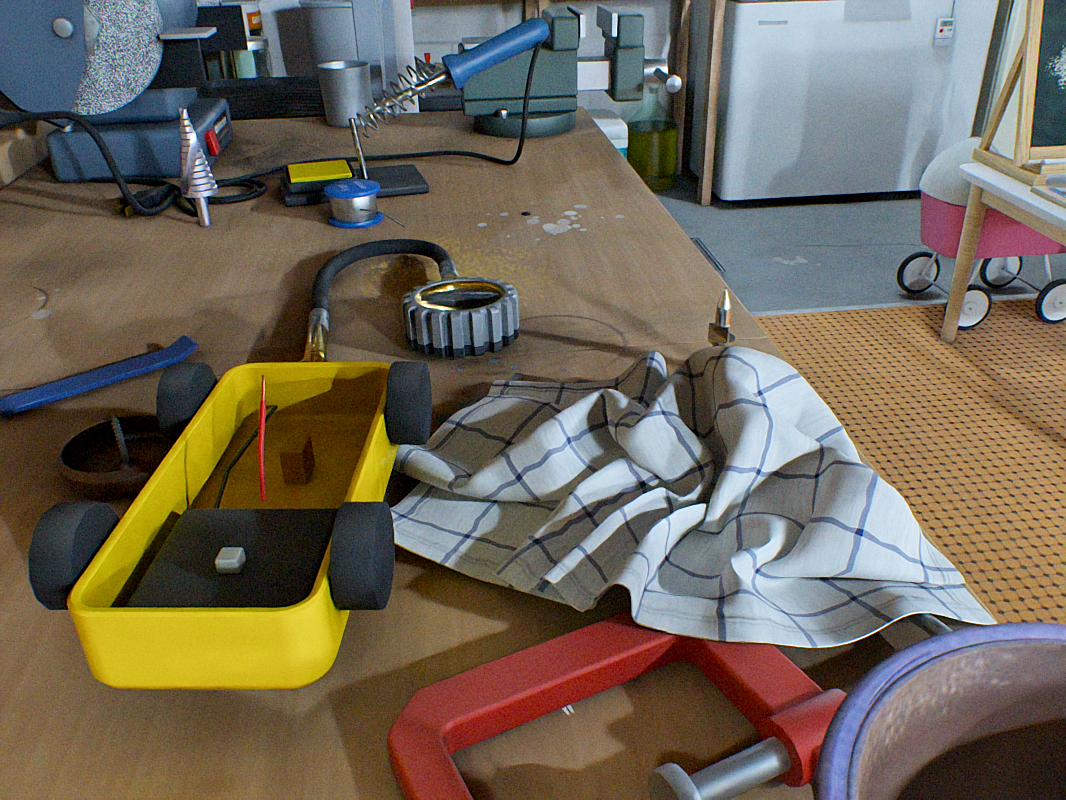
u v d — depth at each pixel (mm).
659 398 423
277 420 431
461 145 1036
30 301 650
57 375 547
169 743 305
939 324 2723
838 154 3698
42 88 804
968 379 2415
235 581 307
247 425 427
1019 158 2283
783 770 279
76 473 426
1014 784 214
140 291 663
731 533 381
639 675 325
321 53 1638
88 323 614
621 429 412
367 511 293
